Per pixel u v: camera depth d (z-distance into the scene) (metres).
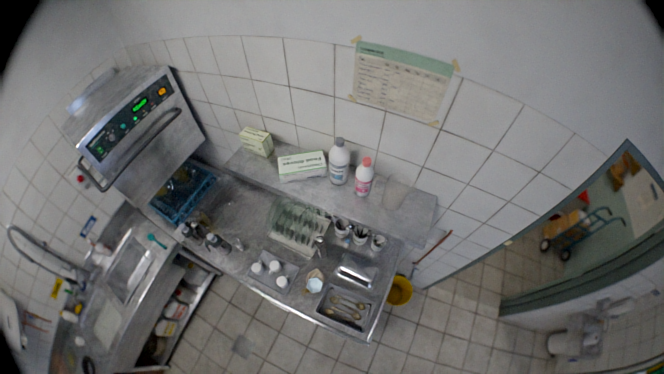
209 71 0.888
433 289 2.126
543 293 1.443
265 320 1.925
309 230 1.485
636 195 1.186
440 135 0.718
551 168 0.587
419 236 0.861
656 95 0.168
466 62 0.492
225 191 1.635
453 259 1.370
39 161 0.596
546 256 2.297
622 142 0.357
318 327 1.919
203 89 1.013
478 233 1.046
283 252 1.401
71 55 0.562
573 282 1.146
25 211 0.522
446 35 0.459
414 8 0.436
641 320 0.680
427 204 0.942
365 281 1.238
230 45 0.728
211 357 1.686
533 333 1.807
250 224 1.496
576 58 0.314
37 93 0.422
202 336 1.782
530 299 1.567
